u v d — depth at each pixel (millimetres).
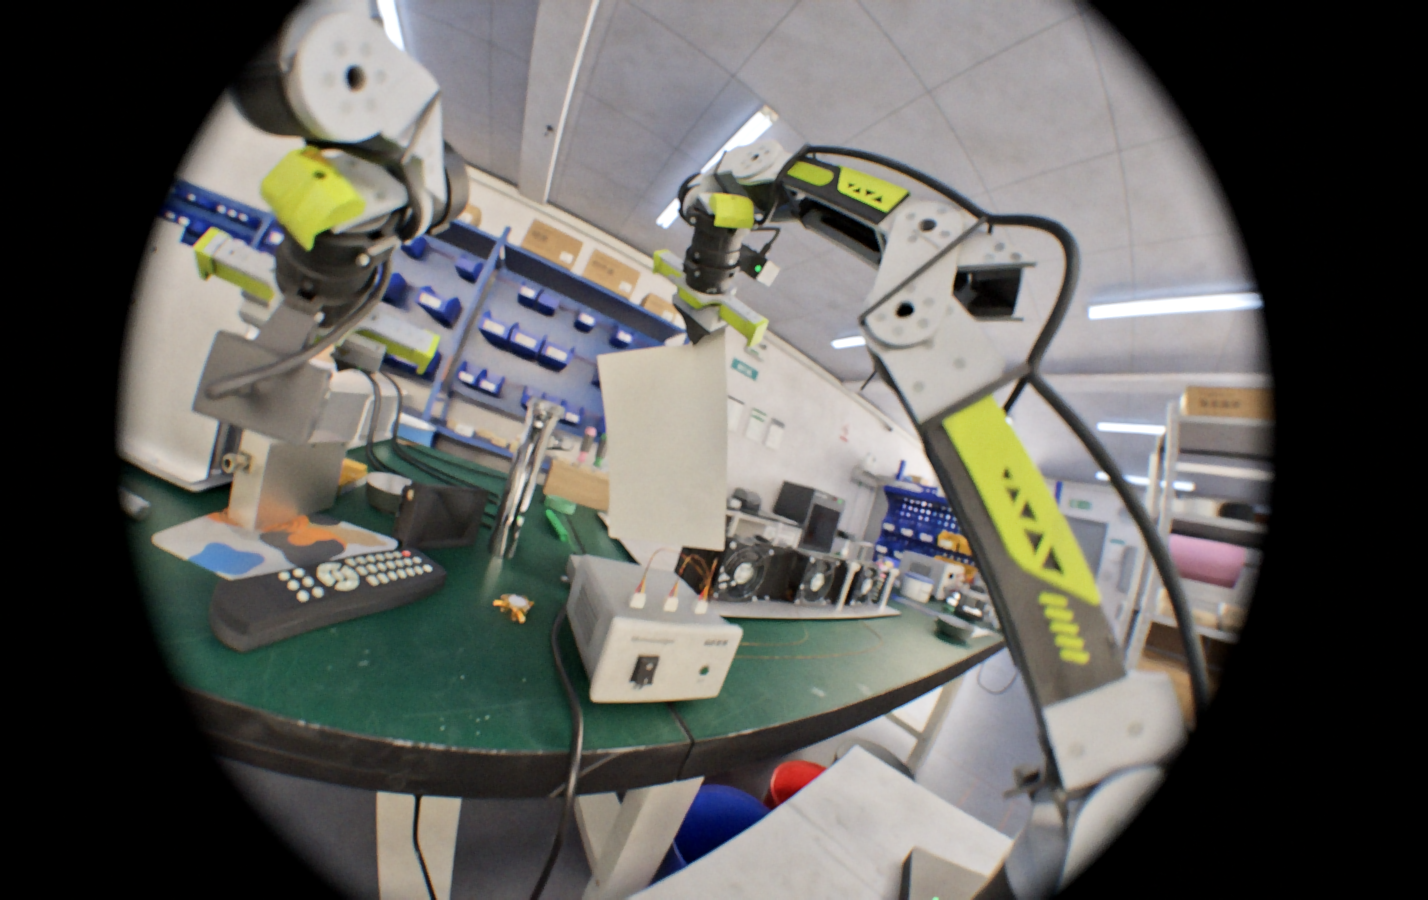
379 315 202
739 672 326
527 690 201
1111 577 3205
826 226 289
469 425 2433
